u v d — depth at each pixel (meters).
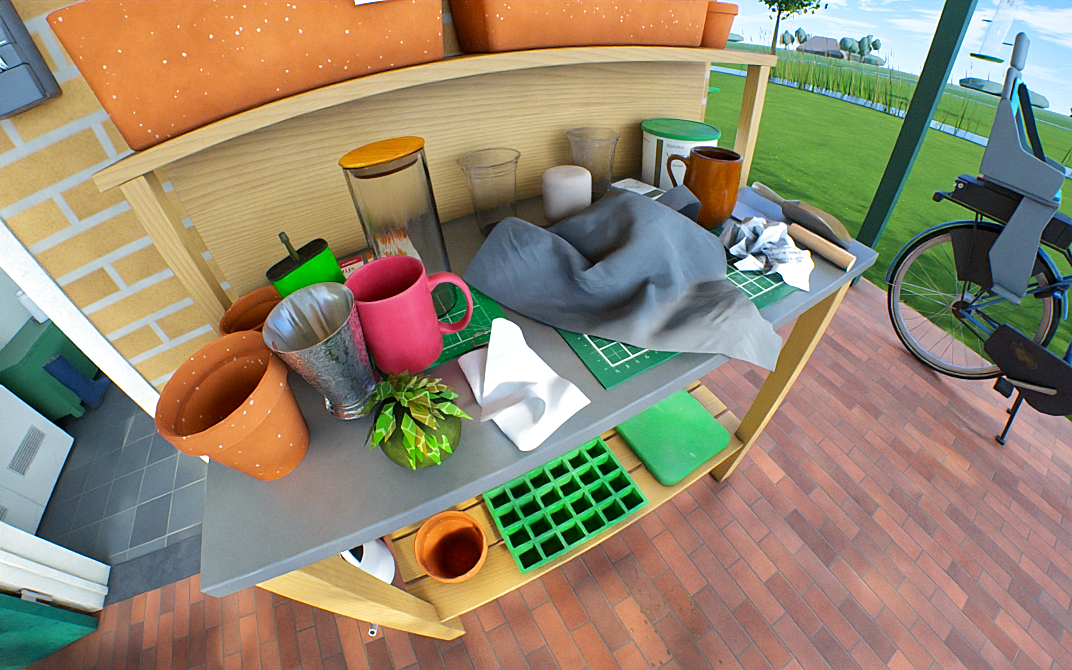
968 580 0.701
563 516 0.840
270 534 0.258
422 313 0.347
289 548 0.250
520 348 0.373
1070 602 0.562
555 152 0.653
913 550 0.810
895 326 1.408
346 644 0.797
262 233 0.493
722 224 0.553
